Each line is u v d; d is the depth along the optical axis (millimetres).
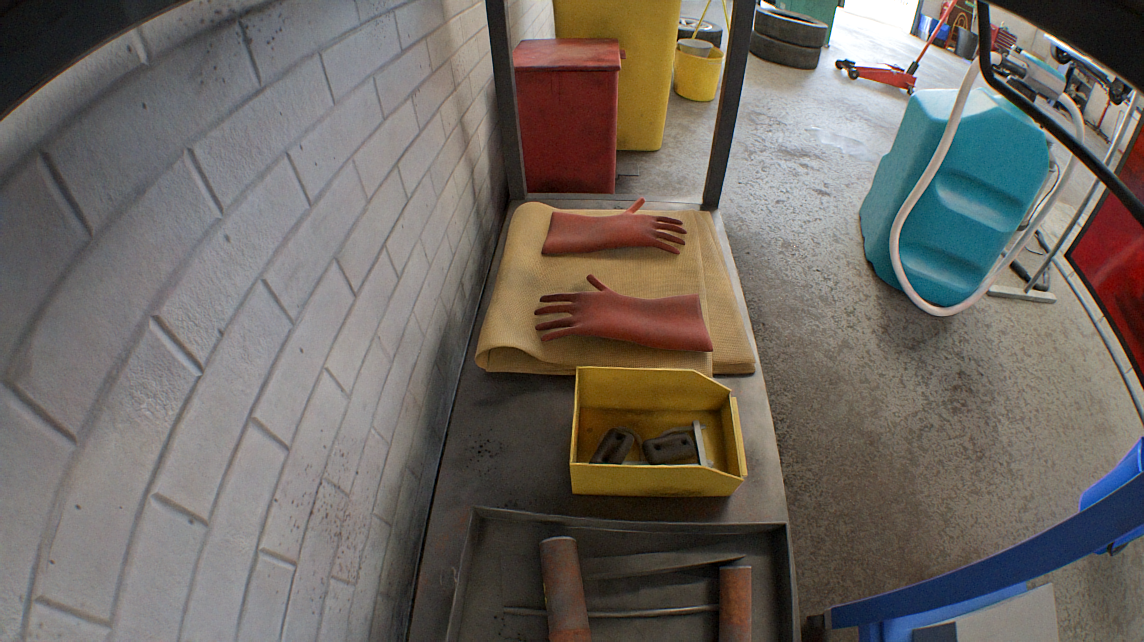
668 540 561
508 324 776
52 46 57
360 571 513
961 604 420
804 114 2033
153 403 222
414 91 646
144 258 211
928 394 912
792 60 2606
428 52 674
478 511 570
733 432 611
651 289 858
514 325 784
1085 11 79
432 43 683
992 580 257
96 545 146
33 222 112
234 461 308
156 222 219
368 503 558
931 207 929
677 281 867
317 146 417
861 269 1216
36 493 106
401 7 542
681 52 1915
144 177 200
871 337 1039
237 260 316
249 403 335
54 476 124
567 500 608
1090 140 3691
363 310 557
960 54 5205
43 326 126
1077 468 690
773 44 2589
